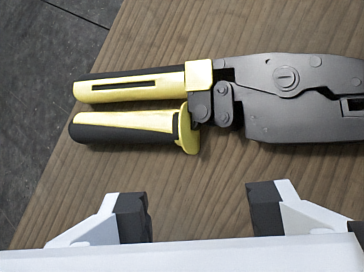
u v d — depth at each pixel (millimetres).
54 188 327
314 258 77
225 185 242
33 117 1656
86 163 316
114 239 124
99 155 311
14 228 1488
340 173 208
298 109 217
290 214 112
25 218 335
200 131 265
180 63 296
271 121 224
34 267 89
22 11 2015
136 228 125
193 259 82
